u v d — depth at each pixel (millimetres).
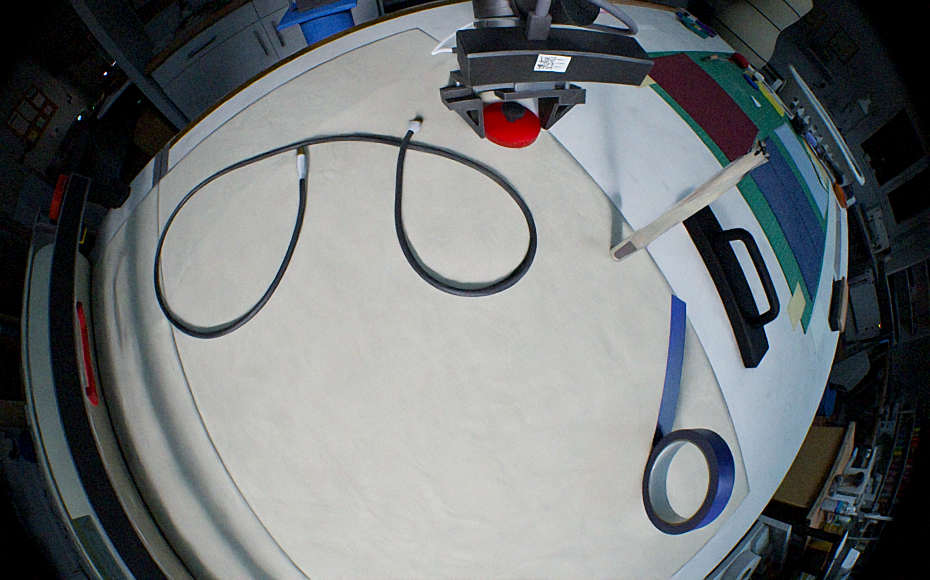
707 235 239
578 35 118
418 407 220
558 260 250
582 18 132
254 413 213
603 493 199
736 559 434
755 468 189
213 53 723
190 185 272
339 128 285
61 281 113
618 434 213
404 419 217
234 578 150
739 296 223
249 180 270
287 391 219
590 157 281
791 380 216
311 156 276
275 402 216
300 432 211
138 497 149
